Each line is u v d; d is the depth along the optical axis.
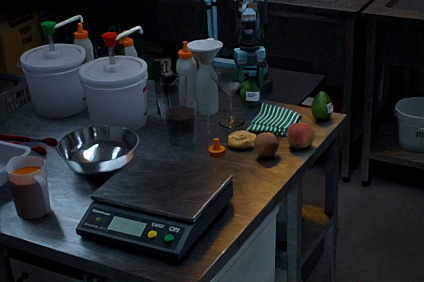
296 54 3.849
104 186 2.086
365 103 3.707
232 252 1.983
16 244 2.055
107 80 2.434
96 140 2.411
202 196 2.016
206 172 2.125
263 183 2.221
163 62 2.582
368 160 3.833
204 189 2.047
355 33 3.606
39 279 2.228
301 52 3.830
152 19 4.952
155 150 2.429
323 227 2.654
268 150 2.313
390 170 4.047
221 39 4.024
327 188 2.674
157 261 1.917
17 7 4.613
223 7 3.870
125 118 2.512
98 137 2.412
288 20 3.790
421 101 3.871
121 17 5.029
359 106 4.274
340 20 3.596
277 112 2.550
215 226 2.040
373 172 4.038
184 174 2.122
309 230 2.642
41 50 2.717
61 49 2.716
